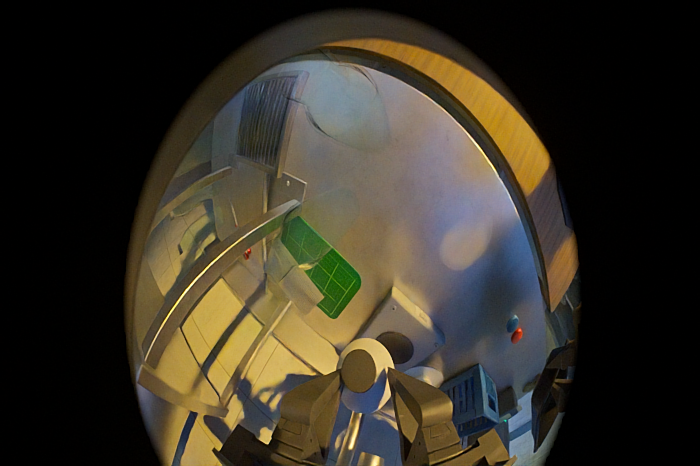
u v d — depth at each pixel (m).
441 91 0.080
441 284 0.248
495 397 0.265
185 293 0.081
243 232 0.158
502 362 0.259
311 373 0.469
